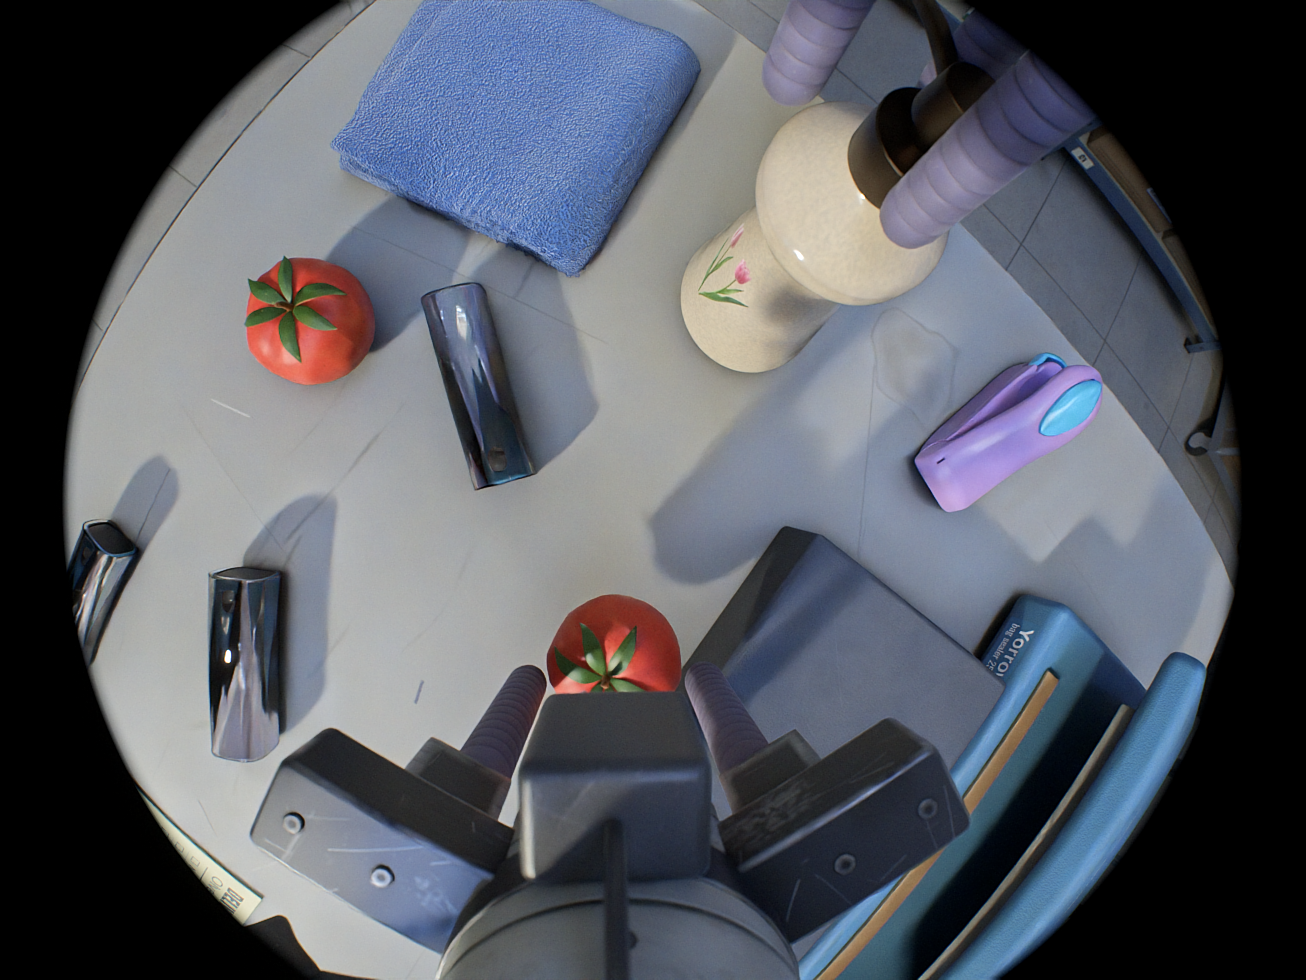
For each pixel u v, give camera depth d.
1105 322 1.318
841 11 0.091
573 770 0.078
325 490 0.246
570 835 0.077
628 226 0.261
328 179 0.236
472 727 0.264
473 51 0.224
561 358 0.260
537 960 0.063
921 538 0.298
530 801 0.077
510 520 0.261
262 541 0.242
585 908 0.072
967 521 0.303
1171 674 0.198
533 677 0.201
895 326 0.288
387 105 0.217
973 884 0.271
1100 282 1.310
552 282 0.257
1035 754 0.271
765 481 0.281
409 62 0.217
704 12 0.260
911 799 0.094
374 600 0.253
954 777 0.265
